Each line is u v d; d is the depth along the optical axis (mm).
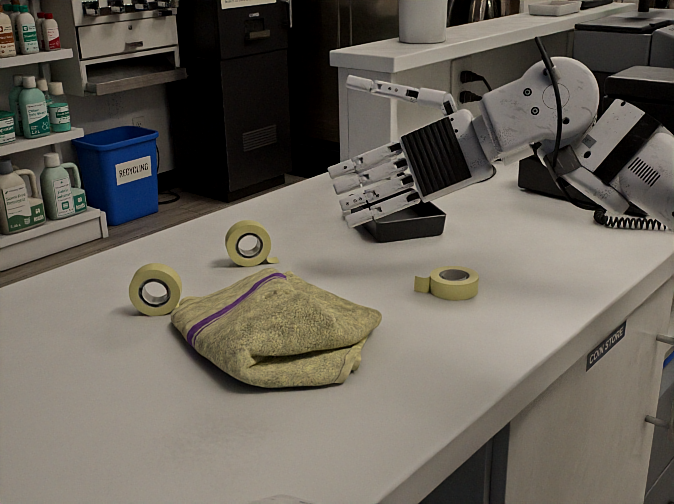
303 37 4303
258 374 744
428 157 912
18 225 3437
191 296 907
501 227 1137
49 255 3586
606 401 1009
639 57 1564
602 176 829
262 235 1017
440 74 1553
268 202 1262
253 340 745
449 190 912
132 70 3881
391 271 1004
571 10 1761
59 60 3682
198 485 630
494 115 849
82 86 3633
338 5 4092
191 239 1121
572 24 1713
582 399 940
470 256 1043
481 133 883
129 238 3758
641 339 1063
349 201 935
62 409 733
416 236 1102
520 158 891
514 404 763
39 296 959
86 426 707
